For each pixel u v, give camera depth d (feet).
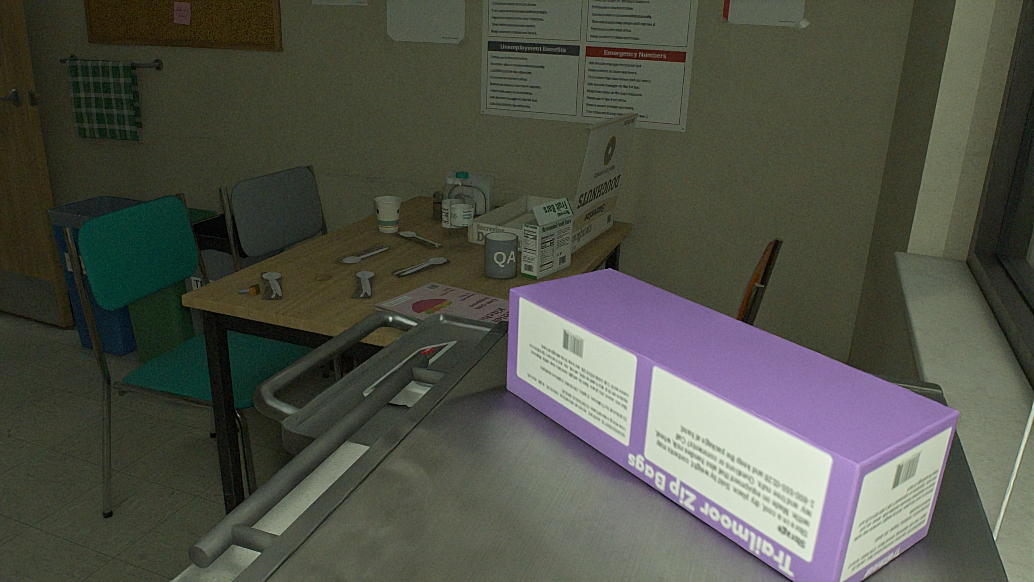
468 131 8.398
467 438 1.319
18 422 8.491
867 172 7.104
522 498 1.162
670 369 1.125
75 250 6.225
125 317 10.095
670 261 8.043
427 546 1.050
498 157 8.368
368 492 1.161
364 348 5.304
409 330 4.060
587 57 7.691
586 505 1.151
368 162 8.961
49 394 9.127
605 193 7.305
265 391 3.316
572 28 7.654
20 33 9.562
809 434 0.960
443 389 1.512
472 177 7.939
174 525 6.950
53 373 9.641
